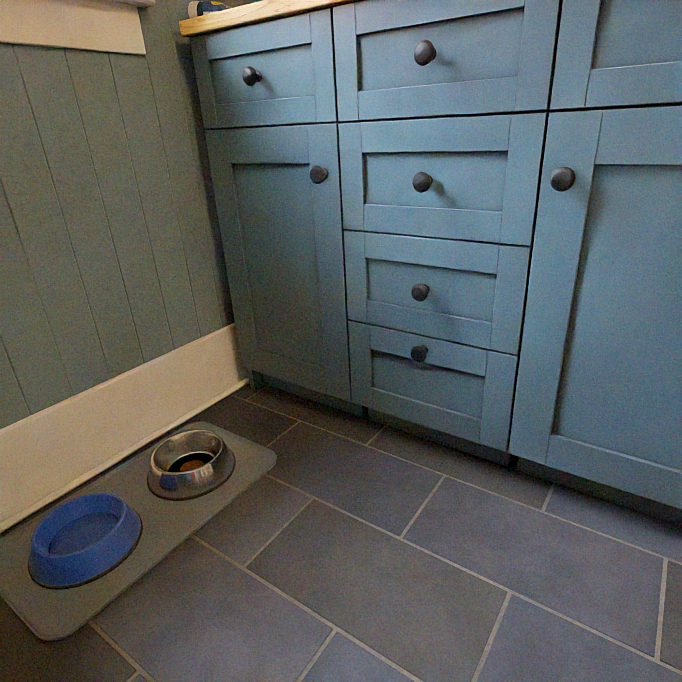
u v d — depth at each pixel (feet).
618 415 2.596
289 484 3.288
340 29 2.644
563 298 2.504
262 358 4.139
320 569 2.641
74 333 3.201
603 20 2.010
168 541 2.860
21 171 2.757
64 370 3.203
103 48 2.958
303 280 3.551
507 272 2.622
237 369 4.502
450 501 3.066
